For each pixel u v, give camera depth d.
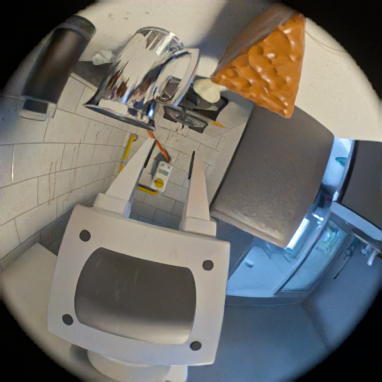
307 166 0.157
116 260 0.051
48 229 0.371
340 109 0.089
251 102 0.210
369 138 0.079
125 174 0.102
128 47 0.100
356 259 1.015
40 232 0.326
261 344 0.856
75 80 0.247
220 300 0.062
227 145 0.875
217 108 0.385
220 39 0.095
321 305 1.200
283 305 1.478
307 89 0.103
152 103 0.141
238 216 0.190
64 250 0.052
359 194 0.362
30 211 0.266
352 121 0.087
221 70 0.085
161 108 0.621
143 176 0.897
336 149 1.190
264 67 0.059
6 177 0.156
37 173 0.266
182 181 0.918
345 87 0.059
